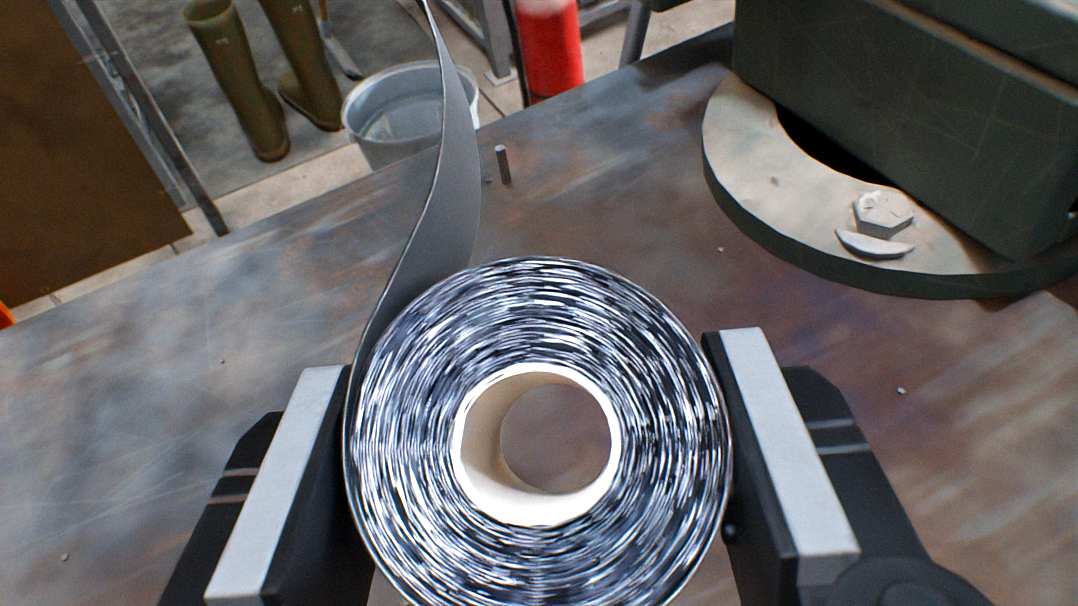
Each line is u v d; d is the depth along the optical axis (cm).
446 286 8.8
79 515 28.9
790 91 33.5
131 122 172.3
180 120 217.6
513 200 37.3
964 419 26.3
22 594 27.0
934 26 25.5
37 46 121.9
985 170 26.1
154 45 251.1
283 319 34.2
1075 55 21.6
